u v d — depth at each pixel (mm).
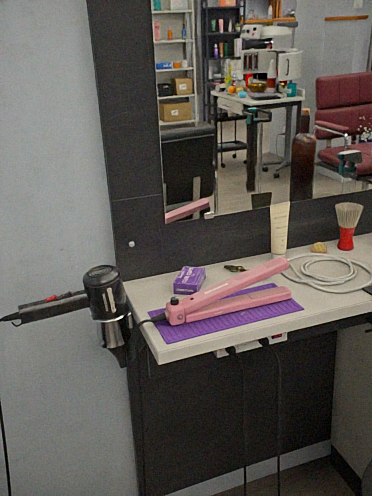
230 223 1385
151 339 1086
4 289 1257
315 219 1481
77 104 1164
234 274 1346
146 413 1511
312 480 1810
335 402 1757
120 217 1266
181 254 1365
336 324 1416
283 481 1808
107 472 1572
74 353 1388
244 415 1237
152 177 1259
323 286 1272
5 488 1461
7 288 1259
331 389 1755
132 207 1268
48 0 1076
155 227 1309
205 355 1293
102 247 1308
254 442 1713
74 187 1228
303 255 1428
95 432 1504
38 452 1458
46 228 1239
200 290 1274
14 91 1111
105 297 1164
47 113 1149
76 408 1452
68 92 1149
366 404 1592
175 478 1641
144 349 1430
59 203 1229
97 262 1317
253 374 1608
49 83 1129
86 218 1265
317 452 1883
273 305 1187
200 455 1646
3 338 1301
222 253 1410
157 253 1338
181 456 1619
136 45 1138
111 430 1523
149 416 1519
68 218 1250
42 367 1369
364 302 1198
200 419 1594
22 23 1074
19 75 1104
